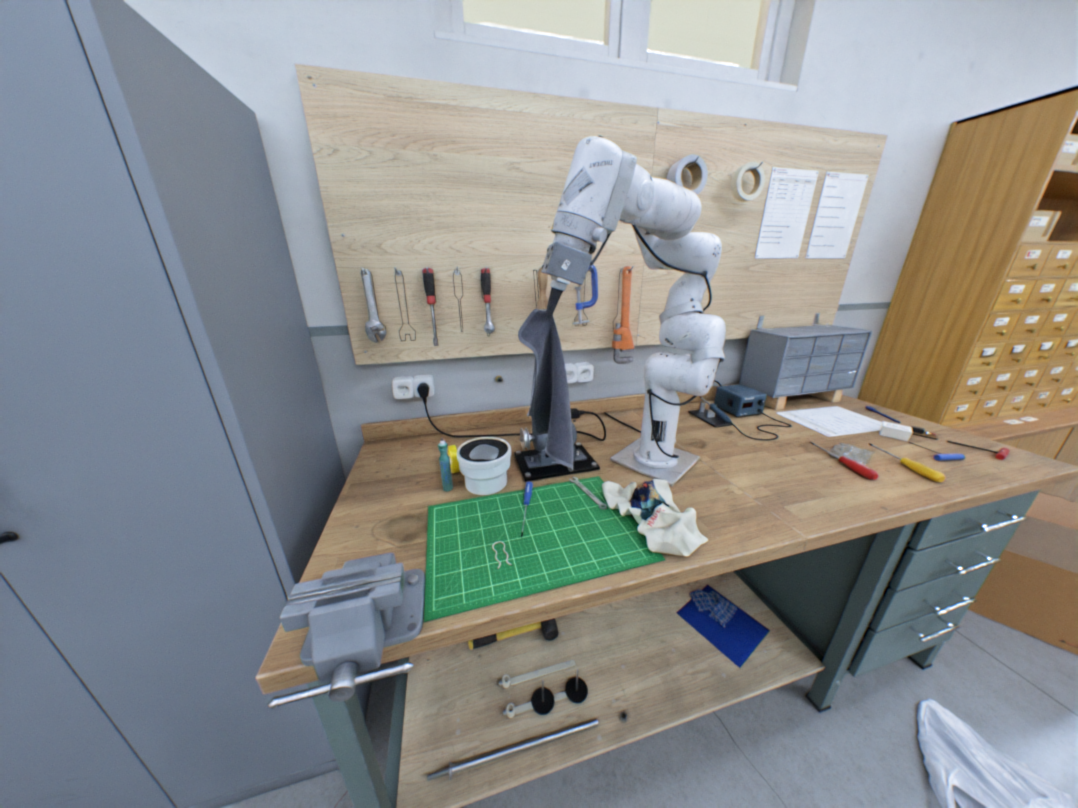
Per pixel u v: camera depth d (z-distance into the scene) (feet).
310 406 3.174
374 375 3.679
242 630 2.593
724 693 3.485
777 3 3.740
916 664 4.277
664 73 3.420
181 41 2.528
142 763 2.773
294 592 1.514
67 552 2.101
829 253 4.532
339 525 2.502
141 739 2.688
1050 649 4.441
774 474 3.074
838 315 5.101
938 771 3.279
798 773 3.370
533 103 3.128
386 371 3.697
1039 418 5.369
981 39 4.186
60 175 1.564
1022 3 4.165
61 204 1.596
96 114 1.530
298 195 3.003
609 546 2.276
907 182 4.615
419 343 3.581
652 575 2.069
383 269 3.267
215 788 3.058
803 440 3.678
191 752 2.855
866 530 2.510
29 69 1.440
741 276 4.314
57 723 2.461
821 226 4.358
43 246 1.627
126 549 2.183
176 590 2.357
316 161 2.872
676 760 3.467
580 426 4.057
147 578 2.279
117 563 2.198
